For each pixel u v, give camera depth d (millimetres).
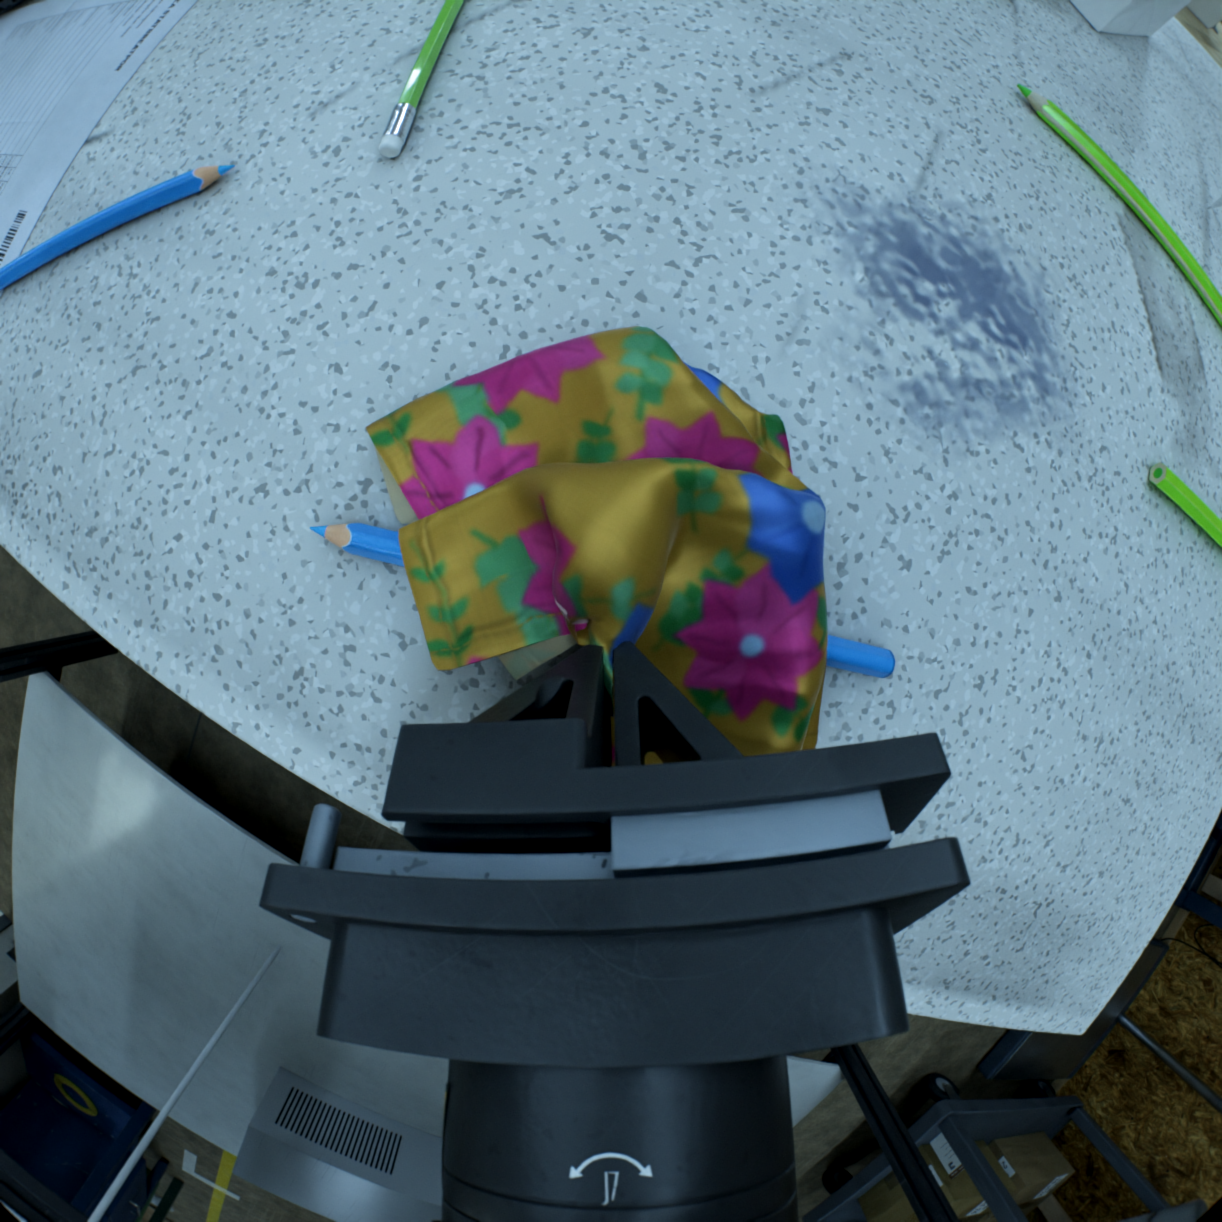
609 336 140
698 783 78
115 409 144
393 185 145
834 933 64
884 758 77
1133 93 153
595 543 124
